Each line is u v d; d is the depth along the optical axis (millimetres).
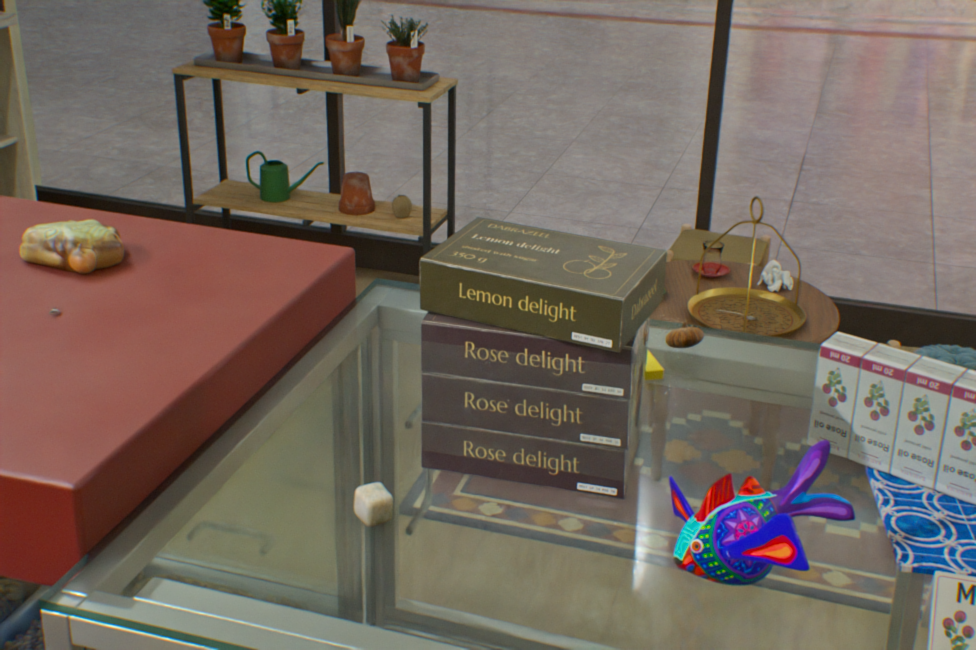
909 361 968
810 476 868
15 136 4493
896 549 896
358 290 4626
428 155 4183
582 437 943
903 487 973
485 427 962
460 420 965
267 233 4918
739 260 4001
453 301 944
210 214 4984
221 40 4384
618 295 885
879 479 983
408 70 4209
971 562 885
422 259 945
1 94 4456
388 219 4414
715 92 4155
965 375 948
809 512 868
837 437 1007
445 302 947
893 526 923
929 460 963
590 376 923
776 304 3347
